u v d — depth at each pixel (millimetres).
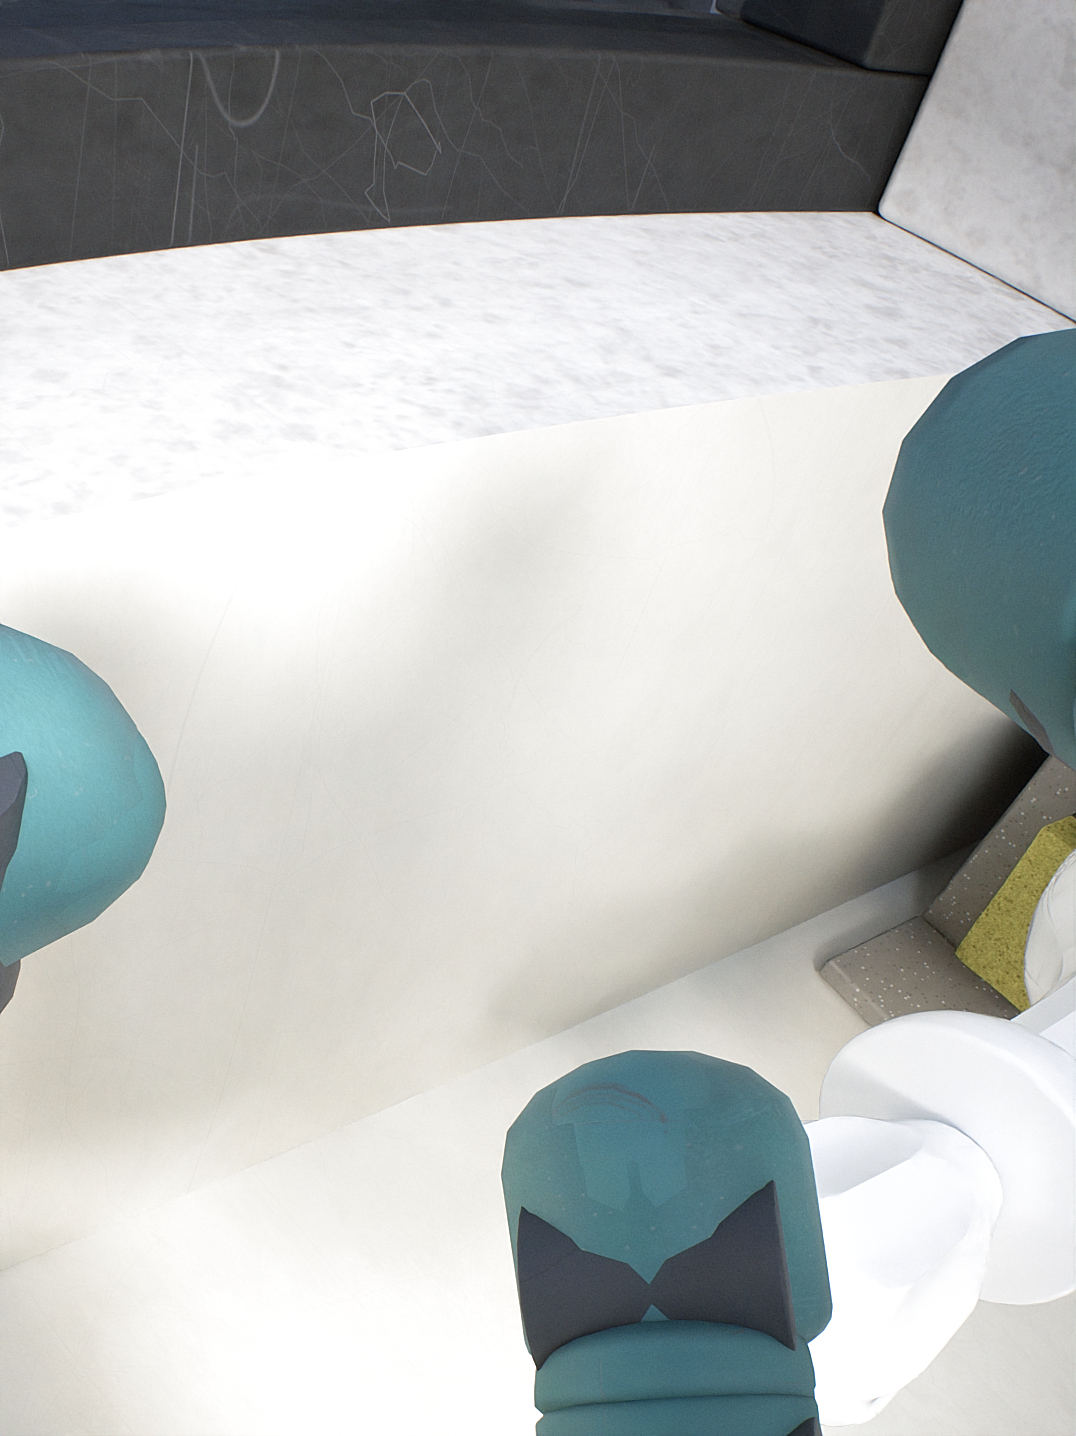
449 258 283
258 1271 438
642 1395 104
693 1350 104
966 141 320
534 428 233
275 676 256
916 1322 244
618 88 282
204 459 213
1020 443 60
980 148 318
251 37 239
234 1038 375
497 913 396
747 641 339
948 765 504
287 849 309
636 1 1386
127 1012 332
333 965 369
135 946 310
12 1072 327
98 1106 366
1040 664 60
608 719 335
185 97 237
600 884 418
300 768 285
